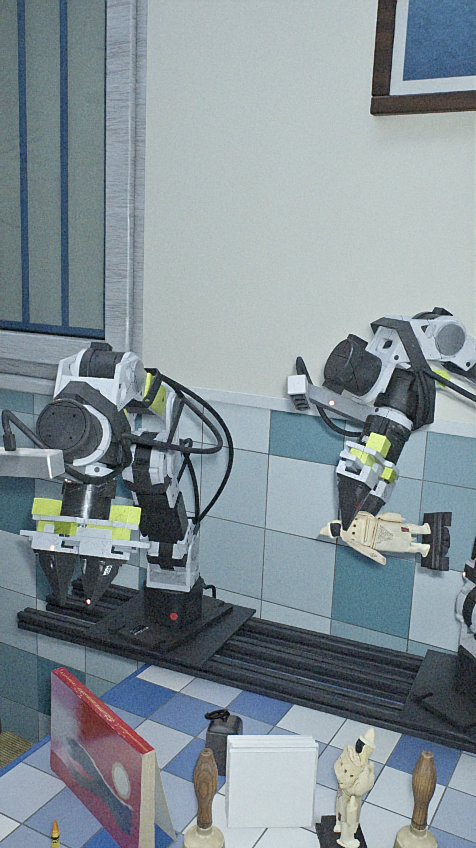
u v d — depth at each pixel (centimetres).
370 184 128.3
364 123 127.1
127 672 172.4
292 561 147.2
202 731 110.0
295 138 133.3
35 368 174.3
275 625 137.2
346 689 122.7
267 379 143.5
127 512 87.5
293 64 131.3
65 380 88.9
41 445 80.4
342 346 97.2
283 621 150.4
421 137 123.1
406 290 128.3
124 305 156.9
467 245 122.4
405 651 138.9
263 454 146.5
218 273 144.9
